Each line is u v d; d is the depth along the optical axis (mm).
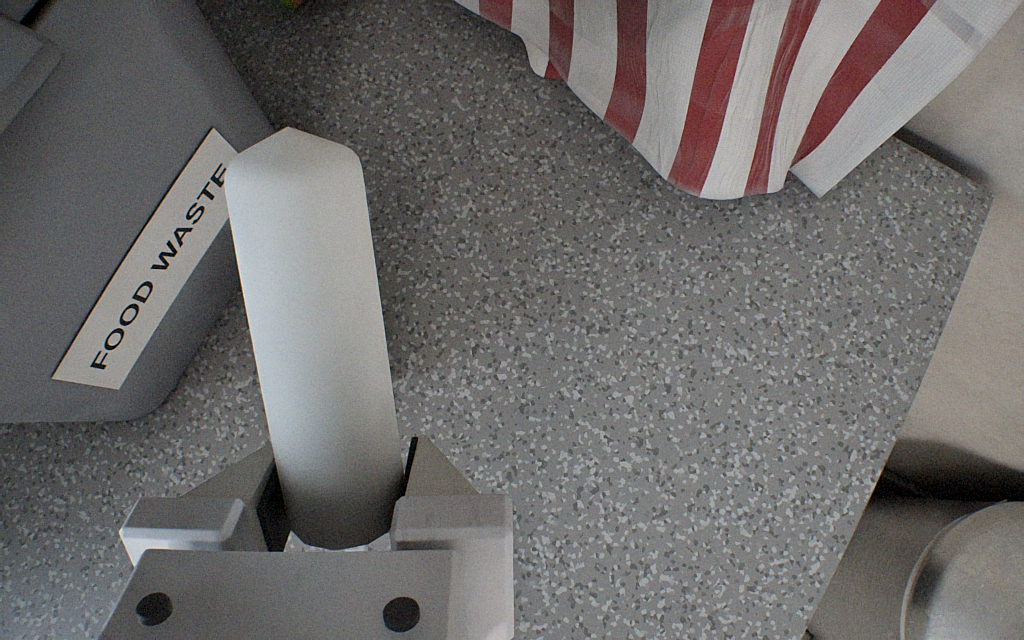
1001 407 647
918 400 760
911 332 348
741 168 319
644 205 368
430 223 370
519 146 378
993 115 332
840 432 339
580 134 378
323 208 120
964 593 705
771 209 365
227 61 274
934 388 703
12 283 211
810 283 356
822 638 1053
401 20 398
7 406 239
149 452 348
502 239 366
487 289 361
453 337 356
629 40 287
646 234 364
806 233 362
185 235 291
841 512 330
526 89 385
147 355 312
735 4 234
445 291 361
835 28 269
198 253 308
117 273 260
